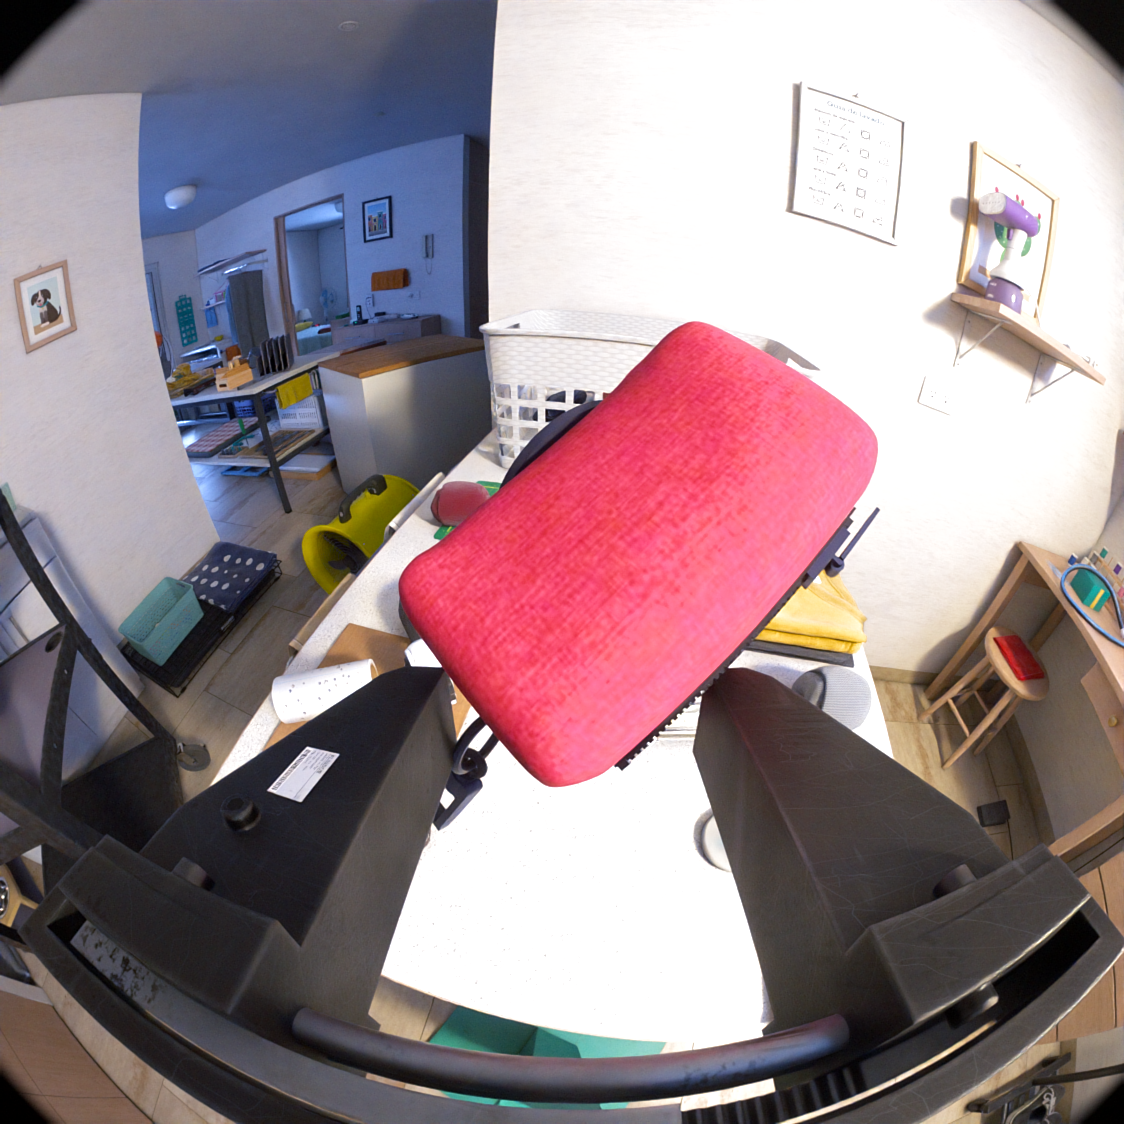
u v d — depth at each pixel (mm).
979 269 513
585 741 67
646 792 333
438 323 3166
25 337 490
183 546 1565
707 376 82
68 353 713
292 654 490
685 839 299
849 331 747
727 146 558
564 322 883
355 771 62
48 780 299
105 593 1131
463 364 1844
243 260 2891
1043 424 655
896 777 54
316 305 6039
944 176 413
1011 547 903
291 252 4945
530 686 70
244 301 2881
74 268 572
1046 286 431
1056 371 553
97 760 863
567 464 86
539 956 226
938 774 1031
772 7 265
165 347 2981
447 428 1968
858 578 1141
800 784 57
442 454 2023
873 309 695
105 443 1020
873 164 469
